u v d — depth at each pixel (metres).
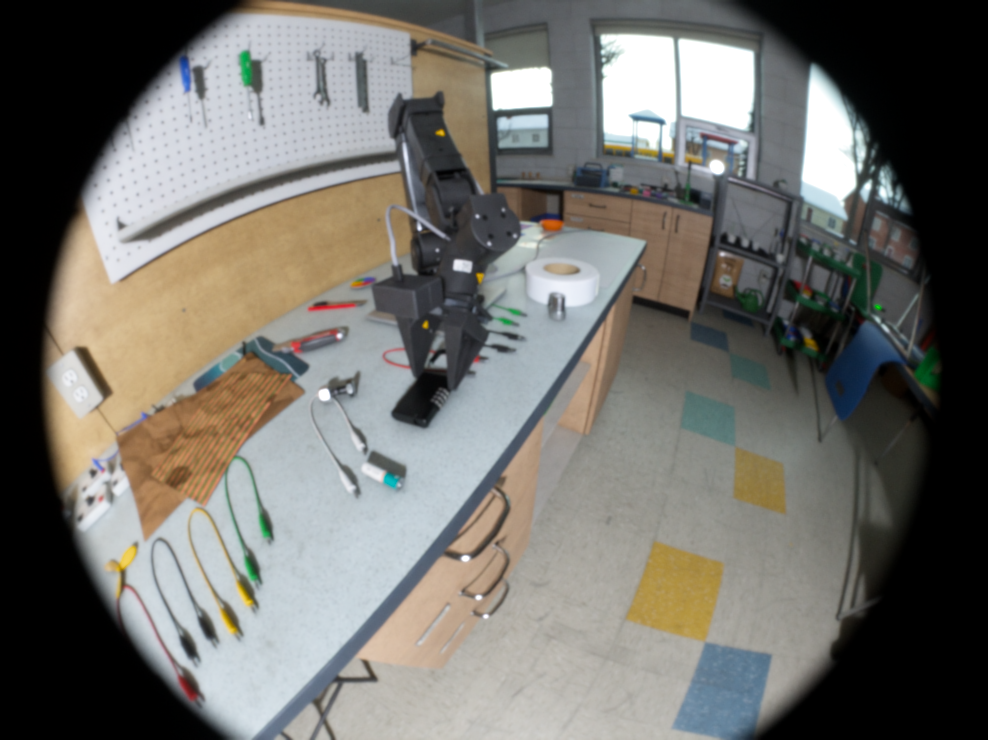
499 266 0.833
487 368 0.472
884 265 1.133
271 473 0.321
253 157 0.442
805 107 0.939
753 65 1.038
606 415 1.426
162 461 0.308
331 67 0.460
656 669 0.564
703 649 0.570
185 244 0.407
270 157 0.476
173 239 0.363
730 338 1.936
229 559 0.222
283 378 0.465
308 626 0.187
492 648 0.693
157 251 0.339
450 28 1.908
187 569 0.196
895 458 0.813
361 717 0.474
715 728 0.339
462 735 0.460
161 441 0.337
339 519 0.280
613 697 0.521
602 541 0.952
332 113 0.543
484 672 0.630
